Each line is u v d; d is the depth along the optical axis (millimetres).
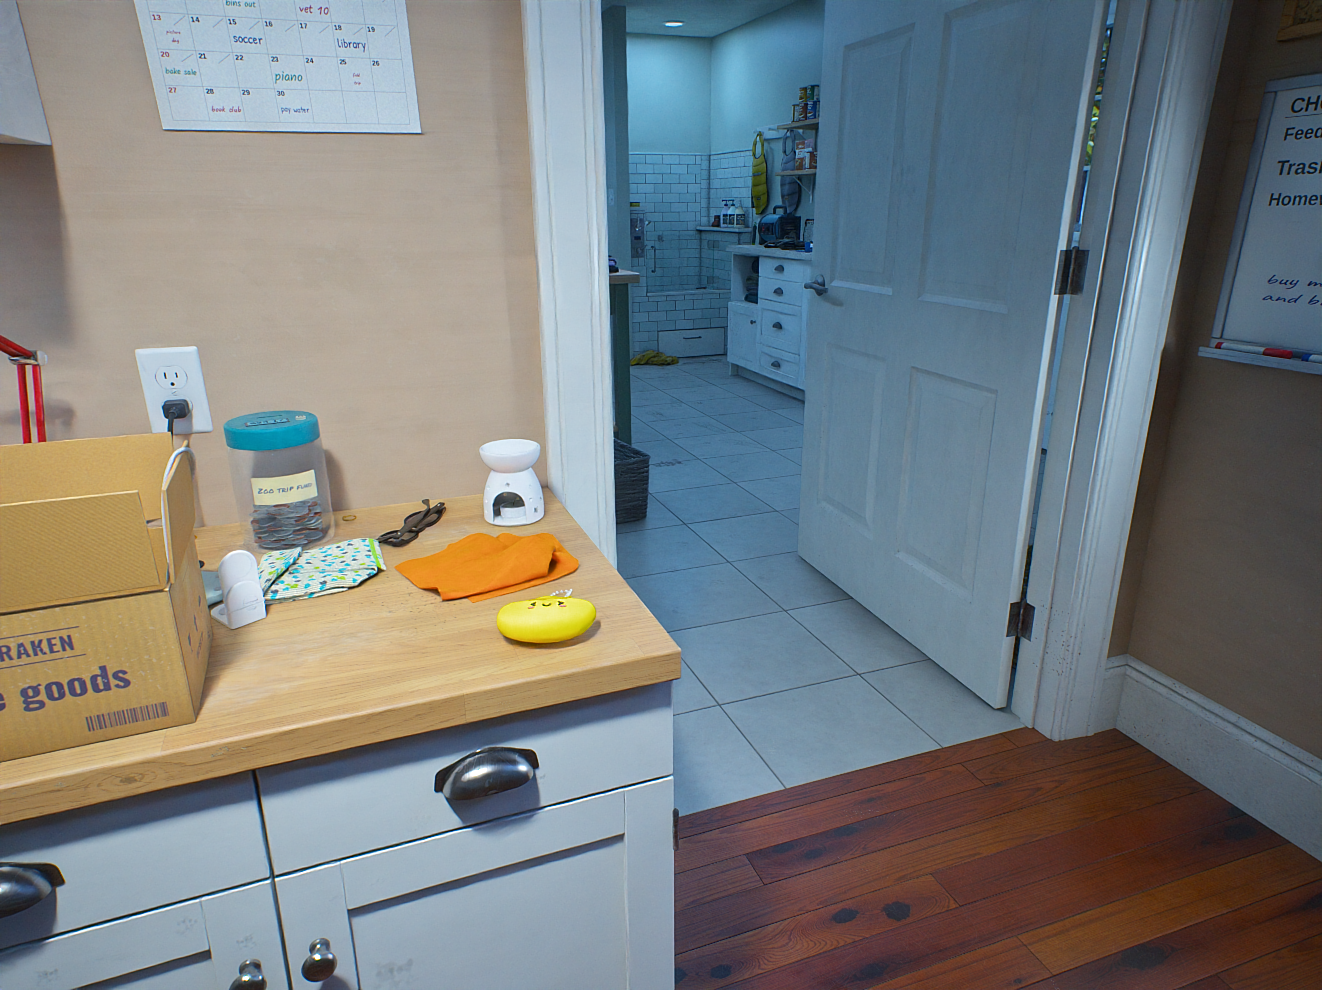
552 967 969
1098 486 1803
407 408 1263
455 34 1143
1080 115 1682
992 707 2134
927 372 2213
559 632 855
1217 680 1815
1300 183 1543
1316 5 1495
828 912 1526
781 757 1944
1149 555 1926
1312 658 1633
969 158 1980
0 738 700
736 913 1525
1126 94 1616
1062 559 1903
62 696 708
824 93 2532
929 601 2309
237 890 798
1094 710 2002
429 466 1300
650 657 858
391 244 1190
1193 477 1806
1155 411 1812
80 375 1109
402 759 817
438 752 828
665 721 914
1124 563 1920
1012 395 1924
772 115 6346
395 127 1146
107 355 1112
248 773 768
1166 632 1912
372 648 875
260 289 1150
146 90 1047
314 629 915
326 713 765
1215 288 1716
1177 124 1589
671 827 961
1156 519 1899
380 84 1125
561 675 828
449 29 1139
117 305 1100
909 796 1818
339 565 1027
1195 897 1566
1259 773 1741
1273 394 1637
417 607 962
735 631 2514
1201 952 1456
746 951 1449
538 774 877
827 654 2383
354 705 776
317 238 1156
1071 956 1444
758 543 3160
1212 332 1712
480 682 811
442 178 1188
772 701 2162
